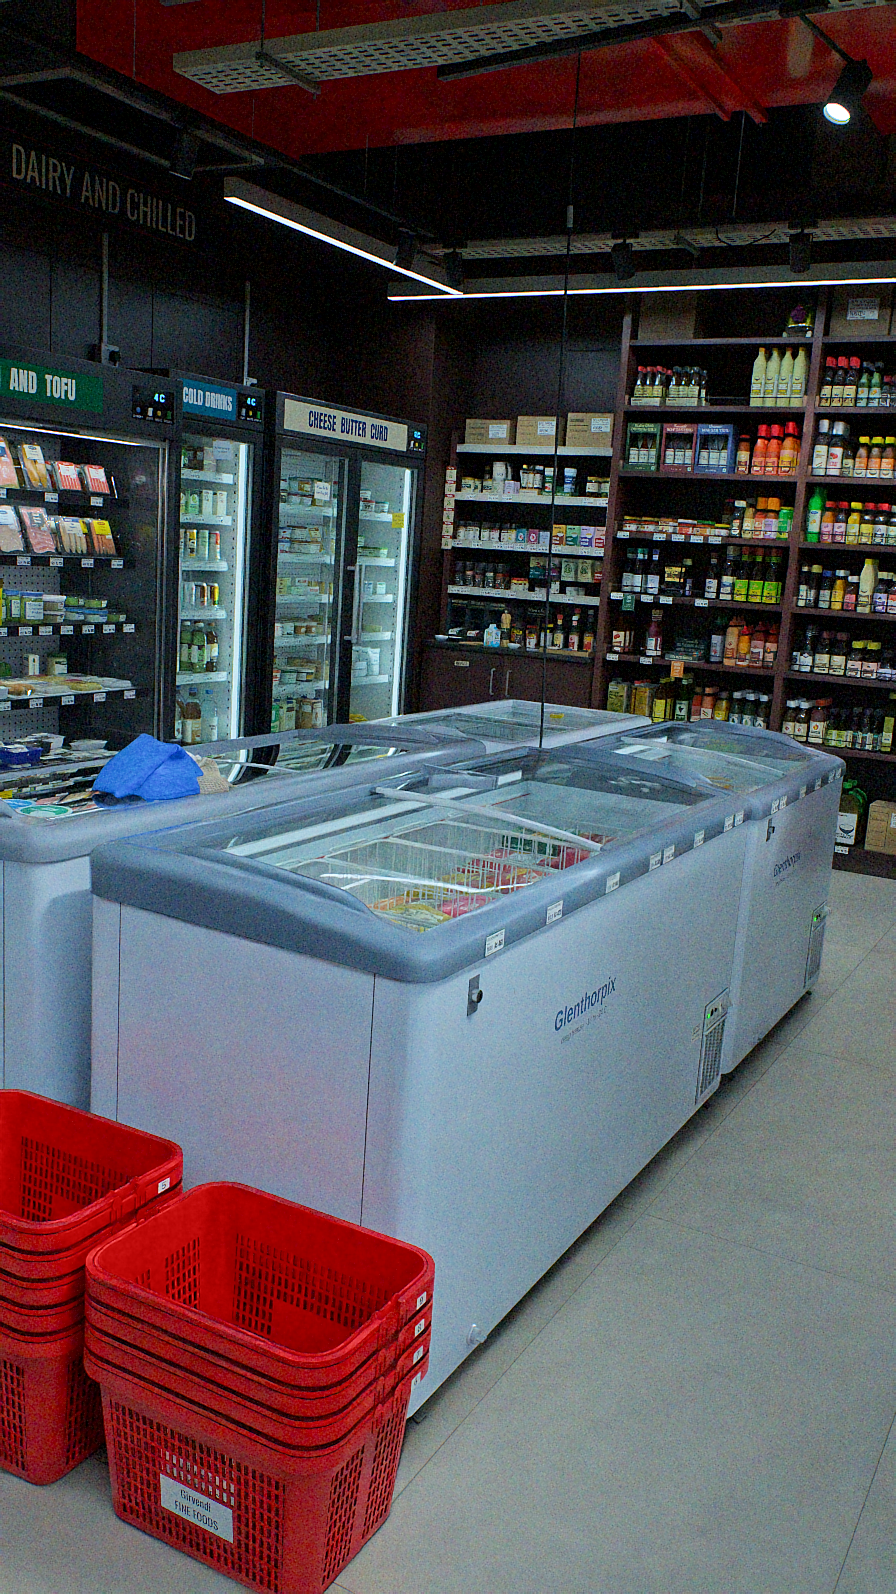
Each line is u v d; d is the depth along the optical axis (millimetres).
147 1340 1704
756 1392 2220
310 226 5136
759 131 6236
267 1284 1975
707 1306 2466
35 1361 1828
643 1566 1821
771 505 6083
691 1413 2154
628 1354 2301
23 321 5245
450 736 3564
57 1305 1804
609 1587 1780
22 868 2184
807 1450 2083
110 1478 1837
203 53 3802
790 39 3915
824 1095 3494
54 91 4767
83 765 3037
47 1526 1822
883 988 4431
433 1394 2158
